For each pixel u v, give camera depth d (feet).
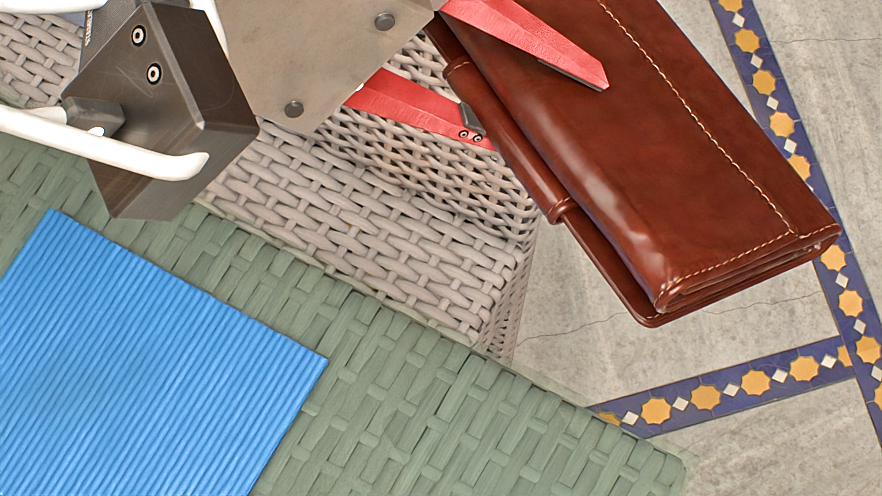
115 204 1.517
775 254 2.043
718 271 1.955
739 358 5.595
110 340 2.926
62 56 4.273
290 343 2.935
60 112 1.467
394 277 4.080
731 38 6.046
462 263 4.102
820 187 5.838
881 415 5.535
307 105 1.840
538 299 5.651
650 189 1.993
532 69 2.036
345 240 4.107
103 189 1.528
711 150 2.076
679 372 5.570
